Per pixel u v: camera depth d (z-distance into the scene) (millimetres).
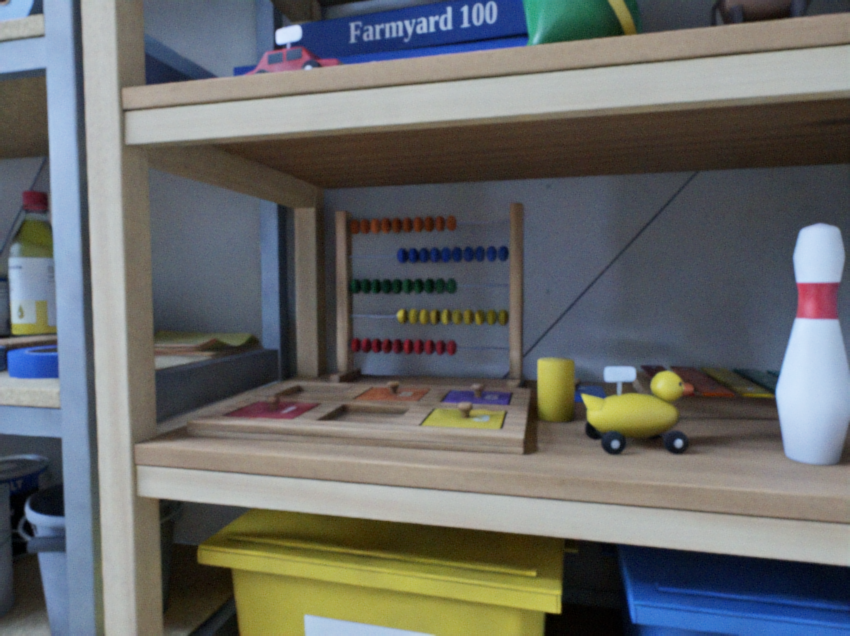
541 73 399
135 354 495
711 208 764
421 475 431
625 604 648
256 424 503
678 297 780
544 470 417
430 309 865
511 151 632
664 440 455
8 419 552
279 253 874
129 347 489
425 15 559
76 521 534
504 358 842
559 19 409
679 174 771
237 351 836
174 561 908
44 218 1027
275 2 779
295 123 442
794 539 374
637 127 538
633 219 788
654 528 395
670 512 392
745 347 764
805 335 428
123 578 500
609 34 400
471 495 425
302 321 862
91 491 531
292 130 443
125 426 491
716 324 771
